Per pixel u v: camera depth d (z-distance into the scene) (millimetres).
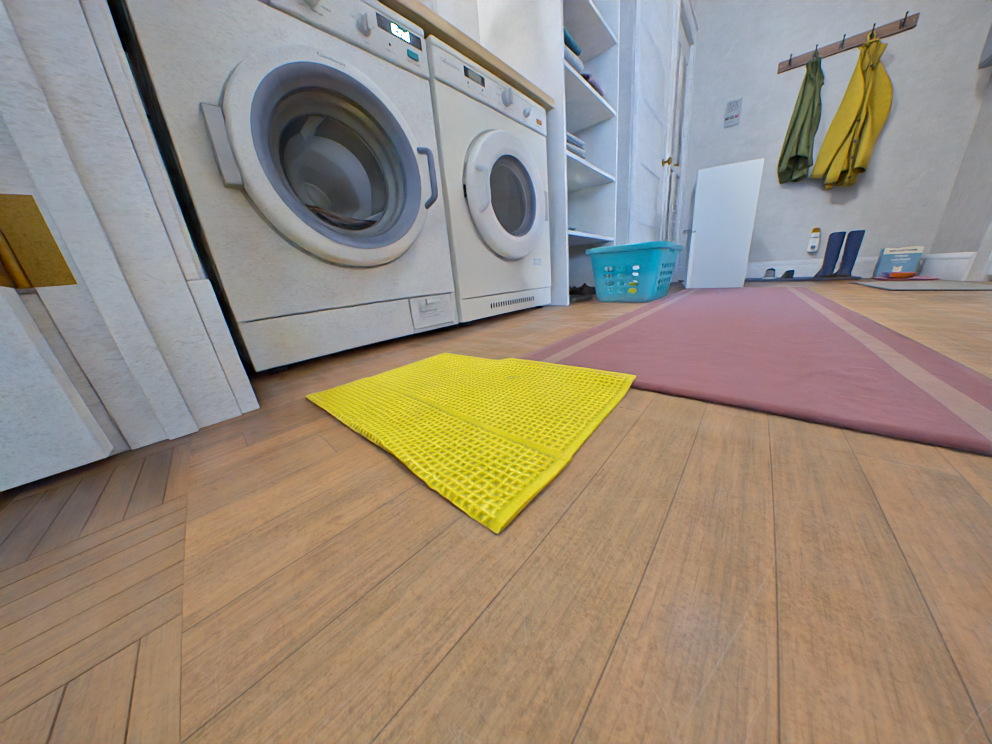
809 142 1867
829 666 100
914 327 556
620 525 176
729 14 1992
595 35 1309
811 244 2115
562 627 125
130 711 103
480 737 94
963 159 1542
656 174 1942
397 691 107
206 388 370
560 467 229
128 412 317
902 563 131
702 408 309
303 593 148
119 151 276
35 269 251
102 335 292
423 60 705
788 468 206
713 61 2147
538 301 1321
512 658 116
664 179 2091
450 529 185
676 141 2250
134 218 294
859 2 1599
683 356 478
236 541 185
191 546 182
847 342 472
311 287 629
